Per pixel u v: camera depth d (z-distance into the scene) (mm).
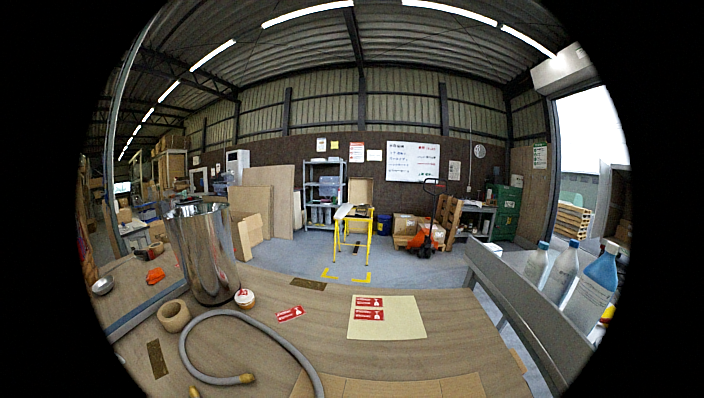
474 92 2650
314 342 323
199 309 323
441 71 2569
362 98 3004
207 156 3881
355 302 481
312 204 3222
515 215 2461
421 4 838
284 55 2361
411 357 277
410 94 2917
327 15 1425
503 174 2822
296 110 3378
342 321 402
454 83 2696
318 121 3371
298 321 387
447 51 2020
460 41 1621
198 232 313
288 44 2077
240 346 261
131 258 367
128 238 614
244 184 2995
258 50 2010
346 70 3007
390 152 3153
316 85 3195
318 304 465
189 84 1775
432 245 2409
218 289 369
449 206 2726
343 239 3036
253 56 2193
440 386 185
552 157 1426
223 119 3643
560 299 174
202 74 1983
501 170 2814
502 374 155
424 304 458
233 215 2742
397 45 2172
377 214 3473
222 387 140
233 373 184
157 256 493
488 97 2611
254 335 307
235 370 193
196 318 274
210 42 1292
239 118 3617
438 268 2002
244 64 2319
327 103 3267
